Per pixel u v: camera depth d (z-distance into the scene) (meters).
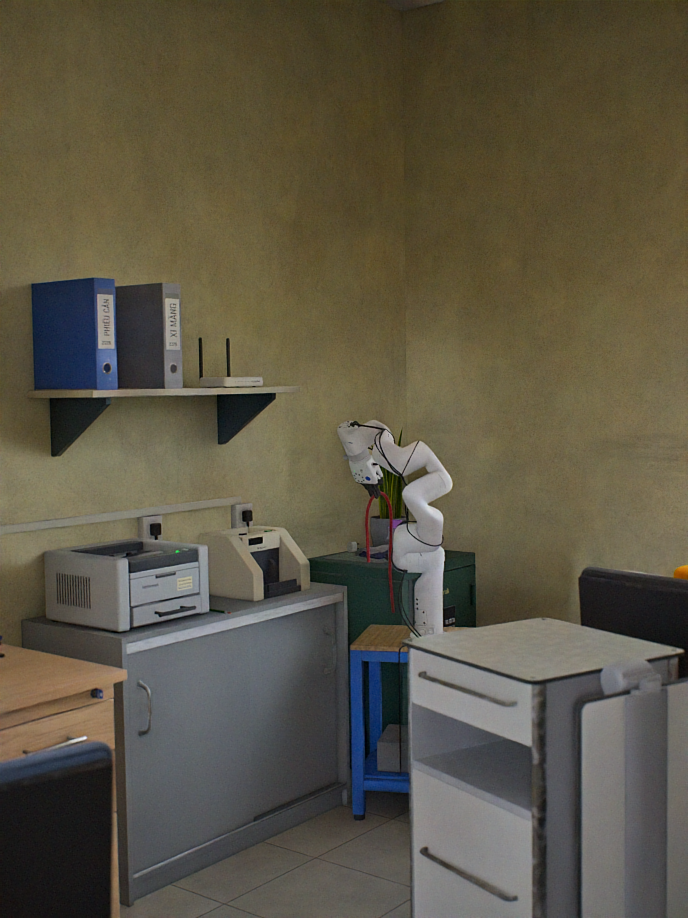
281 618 3.826
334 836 3.793
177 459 4.012
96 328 3.350
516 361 4.715
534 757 2.303
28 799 1.744
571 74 4.494
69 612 3.428
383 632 4.082
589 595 2.972
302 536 4.539
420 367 5.002
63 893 1.802
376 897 3.338
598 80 4.428
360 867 3.547
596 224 4.468
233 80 4.173
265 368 4.348
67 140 3.612
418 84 4.925
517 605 4.778
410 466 3.801
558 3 4.510
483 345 4.805
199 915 3.239
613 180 4.415
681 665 2.786
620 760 2.290
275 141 4.356
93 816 1.820
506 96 4.672
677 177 4.262
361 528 4.831
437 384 4.954
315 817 3.961
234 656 3.618
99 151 3.711
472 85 4.765
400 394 5.020
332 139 4.615
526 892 2.349
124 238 3.801
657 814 2.329
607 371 4.475
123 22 3.772
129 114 3.803
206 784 3.537
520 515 4.745
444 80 4.845
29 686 2.781
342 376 4.706
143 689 3.329
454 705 2.522
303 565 3.956
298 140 4.457
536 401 4.670
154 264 3.906
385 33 4.867
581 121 4.480
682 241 4.264
